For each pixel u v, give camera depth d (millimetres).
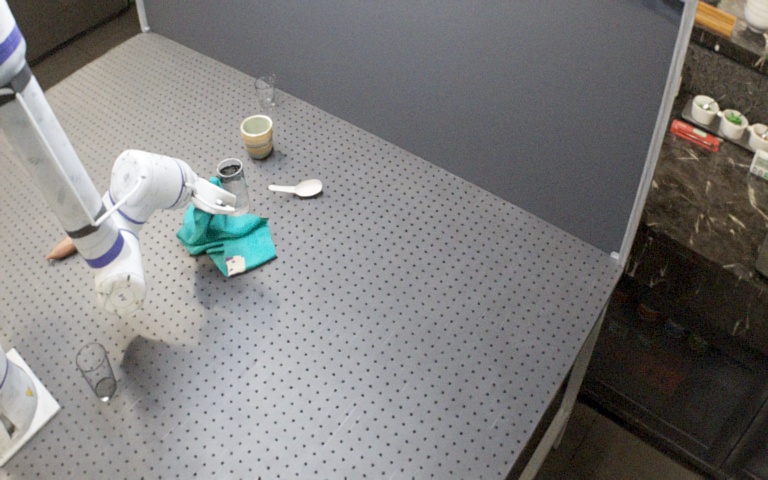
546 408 1233
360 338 1354
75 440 1177
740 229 1535
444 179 1694
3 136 1878
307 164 1740
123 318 1387
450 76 1539
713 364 1651
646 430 1949
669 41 1139
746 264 1452
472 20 1411
